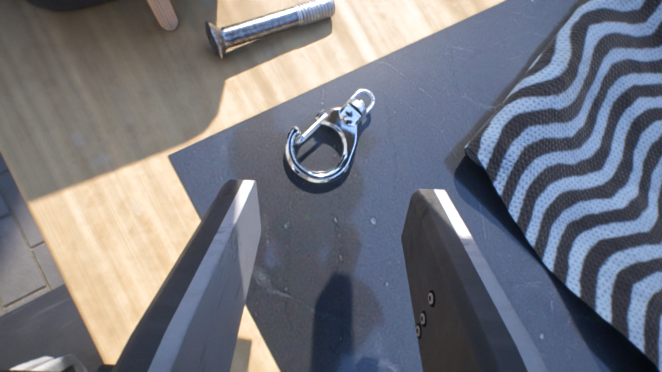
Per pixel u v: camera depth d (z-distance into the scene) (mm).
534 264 154
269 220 139
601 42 161
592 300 147
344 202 145
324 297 138
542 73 153
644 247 154
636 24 170
